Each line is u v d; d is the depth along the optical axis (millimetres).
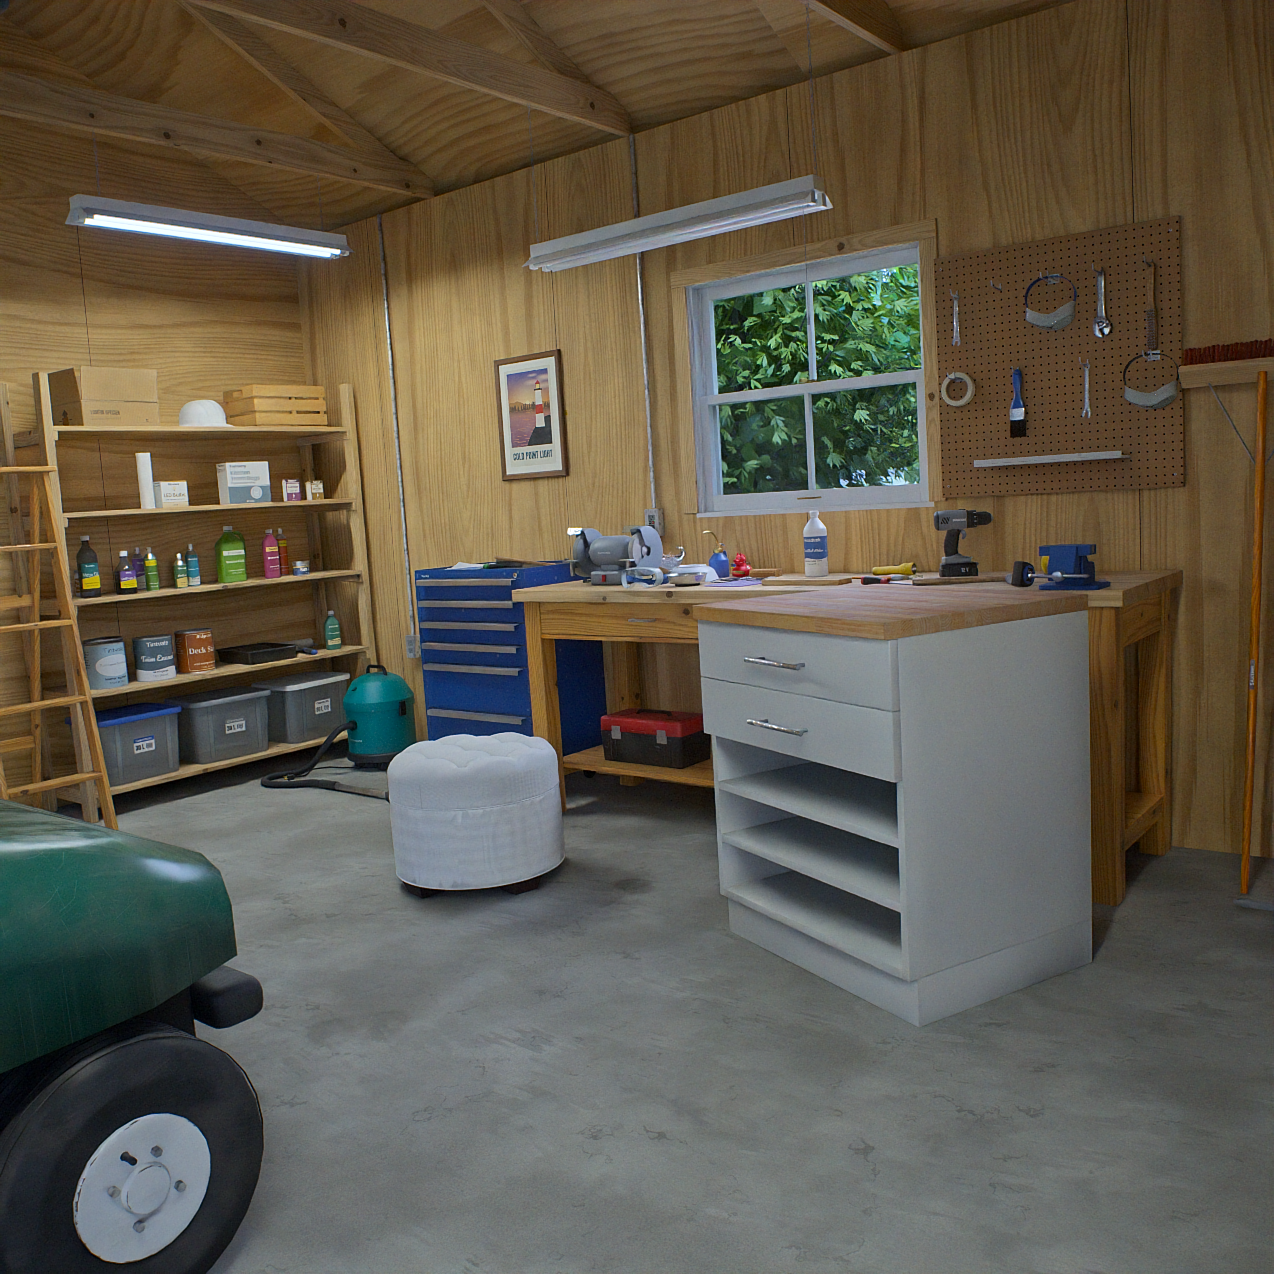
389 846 4309
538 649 4526
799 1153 2137
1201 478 3542
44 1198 1616
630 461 4922
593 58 4418
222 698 5422
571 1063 2544
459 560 5658
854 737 2613
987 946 2695
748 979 2931
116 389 5012
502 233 5206
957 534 3852
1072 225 3679
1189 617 3617
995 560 3988
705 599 3961
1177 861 3586
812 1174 2067
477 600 4939
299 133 5306
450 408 5560
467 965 3133
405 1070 2556
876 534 4256
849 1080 2393
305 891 3841
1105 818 3237
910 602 2843
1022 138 3739
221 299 5818
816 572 4214
